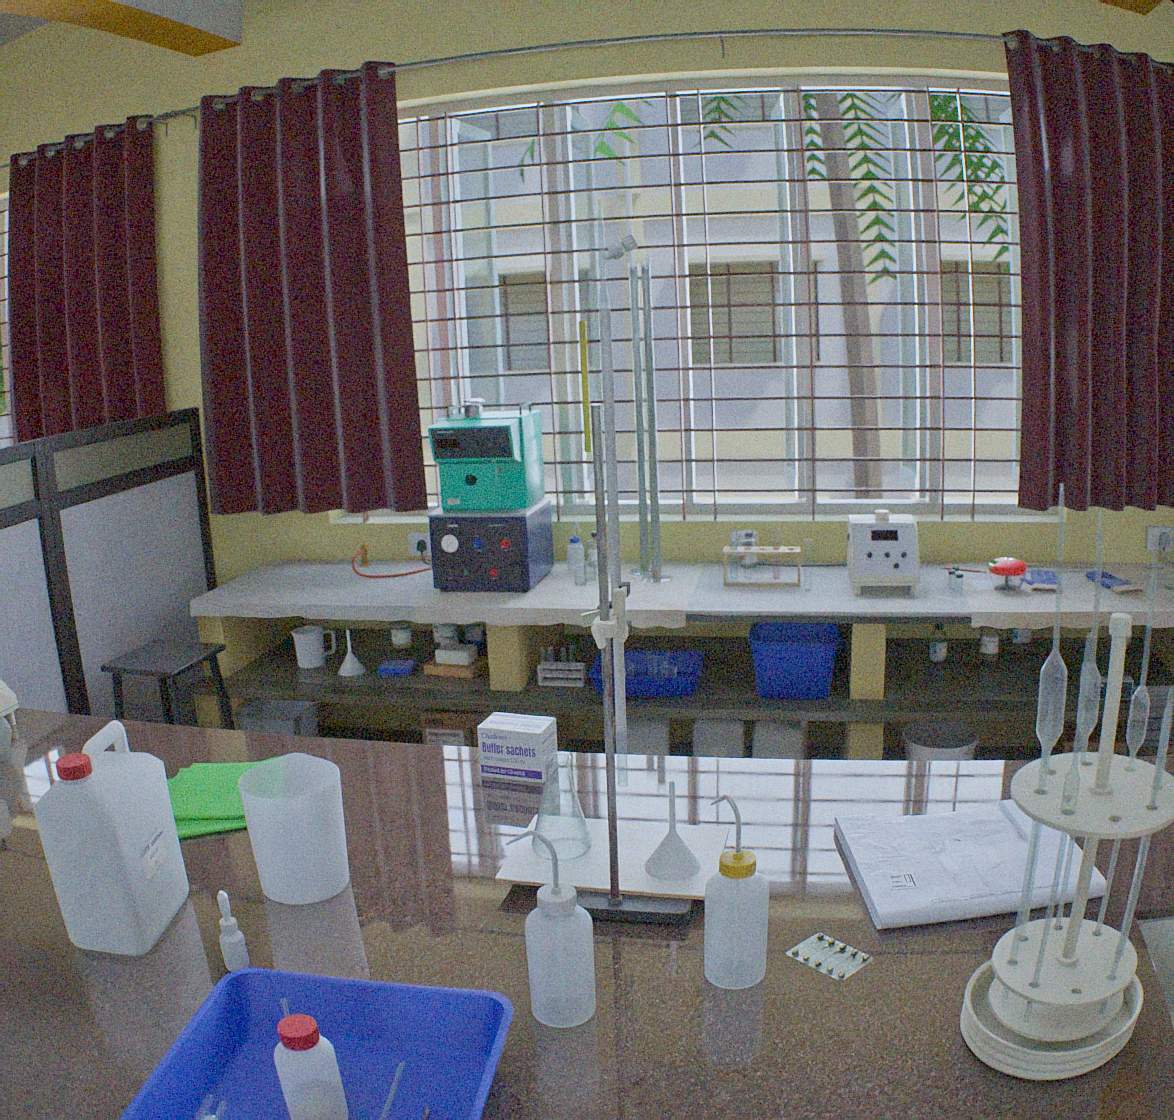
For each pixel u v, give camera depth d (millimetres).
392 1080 1018
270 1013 1103
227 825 1622
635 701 3421
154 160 4157
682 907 1318
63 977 1174
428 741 4123
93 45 4097
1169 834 1370
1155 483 3398
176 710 3419
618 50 3638
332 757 1918
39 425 4524
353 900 1407
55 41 4136
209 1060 997
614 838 1318
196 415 4260
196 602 3770
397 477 4077
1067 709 3056
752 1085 988
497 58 3743
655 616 3376
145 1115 851
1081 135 3182
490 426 3512
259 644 4087
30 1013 1080
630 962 1237
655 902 1335
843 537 3872
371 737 4413
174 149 4124
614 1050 1067
